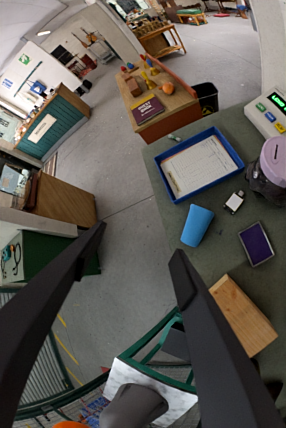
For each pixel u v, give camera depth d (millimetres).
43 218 1188
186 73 1797
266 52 219
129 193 1719
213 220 409
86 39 3534
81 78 4100
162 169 516
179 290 56
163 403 281
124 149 1933
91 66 3807
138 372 384
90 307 1621
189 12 1803
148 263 1423
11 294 1632
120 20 1182
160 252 1395
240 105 429
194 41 1985
